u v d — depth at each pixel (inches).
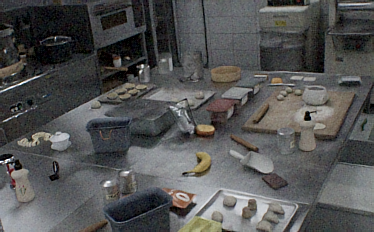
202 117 97.24
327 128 83.16
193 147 83.82
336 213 72.42
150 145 86.58
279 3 177.60
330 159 74.30
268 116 91.33
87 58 162.96
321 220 74.31
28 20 174.91
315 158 75.14
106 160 82.44
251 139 84.50
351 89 103.99
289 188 67.34
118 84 199.33
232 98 98.18
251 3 204.21
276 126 86.33
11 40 138.96
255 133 86.81
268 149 79.95
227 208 63.84
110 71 184.20
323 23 192.60
